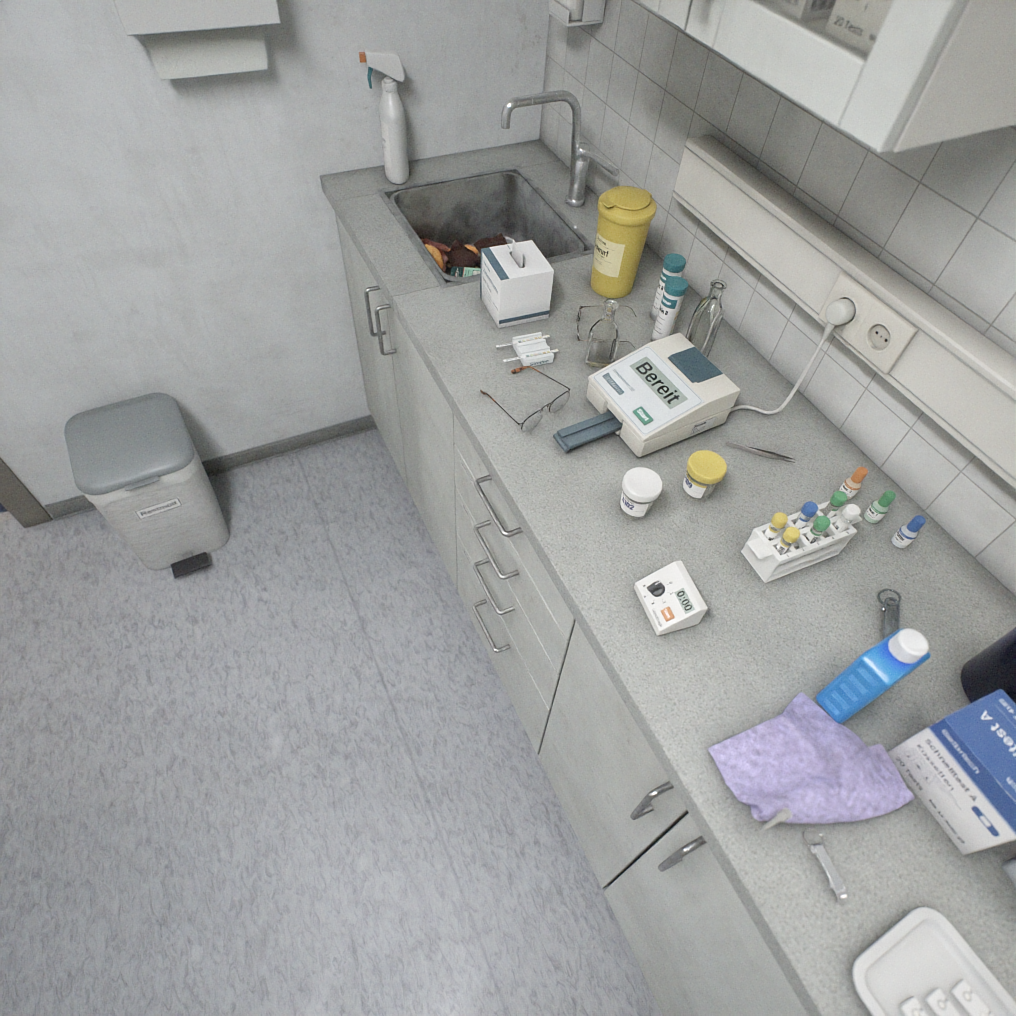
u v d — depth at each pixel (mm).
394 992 1400
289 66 1458
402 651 1859
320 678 1799
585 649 1046
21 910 1455
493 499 1247
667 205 1437
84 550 2001
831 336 1156
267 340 1929
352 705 1759
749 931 830
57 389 1767
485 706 1776
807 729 846
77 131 1383
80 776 1621
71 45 1284
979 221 887
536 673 1367
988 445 913
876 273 1005
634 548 1021
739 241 1205
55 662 1788
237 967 1412
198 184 1550
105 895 1478
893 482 1134
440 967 1429
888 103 602
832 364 1173
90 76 1328
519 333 1323
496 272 1255
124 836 1548
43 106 1332
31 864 1507
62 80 1315
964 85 606
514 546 1220
